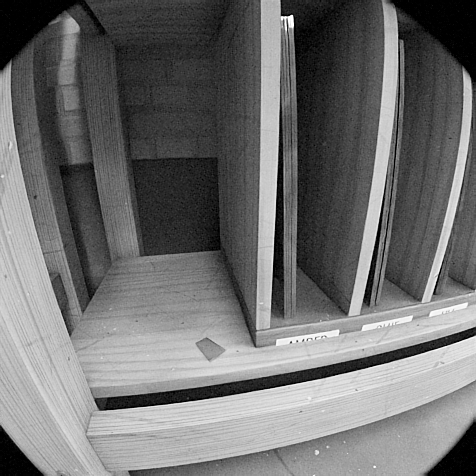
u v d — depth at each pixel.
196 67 0.594
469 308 0.381
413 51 0.305
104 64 0.454
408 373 0.296
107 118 0.492
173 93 0.608
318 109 0.360
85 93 0.466
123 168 0.534
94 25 0.380
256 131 0.242
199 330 0.358
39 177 0.497
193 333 0.353
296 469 0.363
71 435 0.205
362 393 0.282
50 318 0.204
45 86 0.480
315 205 0.400
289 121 0.241
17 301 0.163
